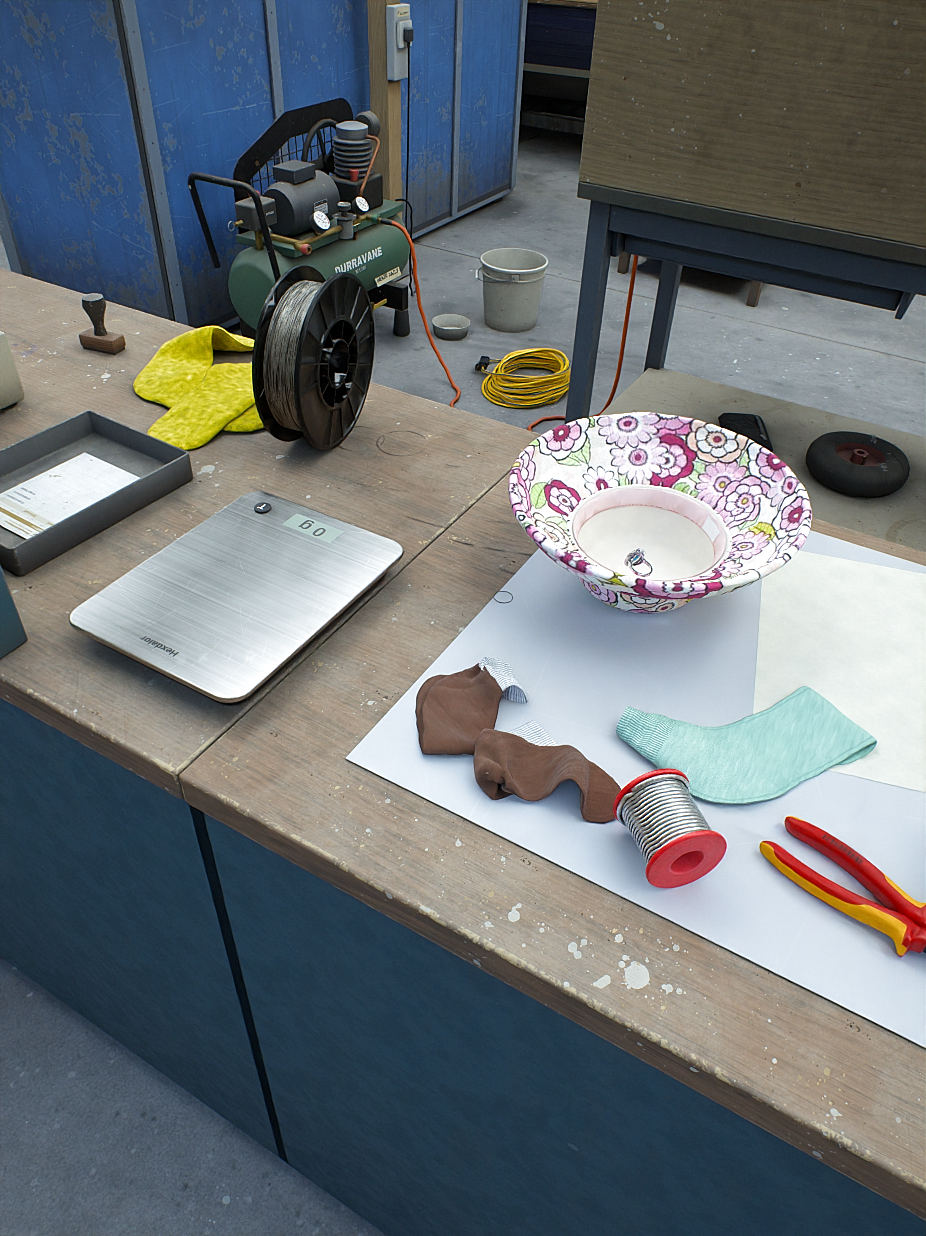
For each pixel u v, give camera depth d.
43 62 2.887
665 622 0.863
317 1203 1.271
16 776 0.929
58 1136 1.325
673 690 0.792
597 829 0.675
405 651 0.821
